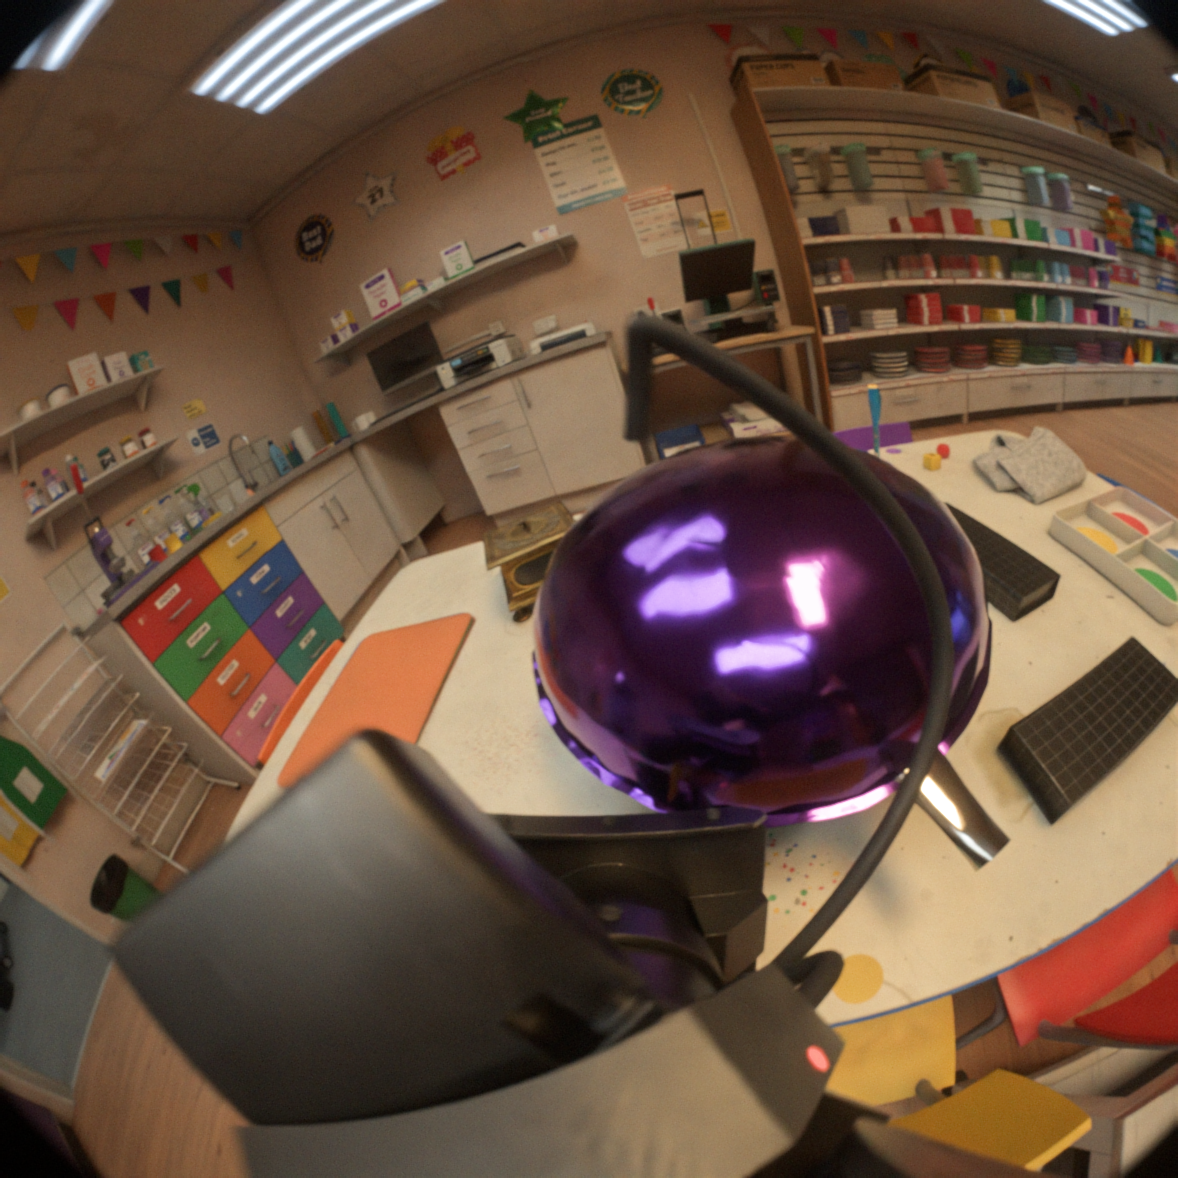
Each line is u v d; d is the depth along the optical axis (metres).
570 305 2.206
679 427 2.611
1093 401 1.641
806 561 0.185
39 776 0.552
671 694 0.188
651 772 0.200
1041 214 1.215
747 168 1.612
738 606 0.185
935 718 0.082
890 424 0.776
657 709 0.191
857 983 0.149
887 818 0.080
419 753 0.061
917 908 0.169
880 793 0.167
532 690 0.450
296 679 1.552
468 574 0.745
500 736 0.407
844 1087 0.186
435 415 2.641
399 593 0.781
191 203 1.118
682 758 0.185
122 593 0.865
